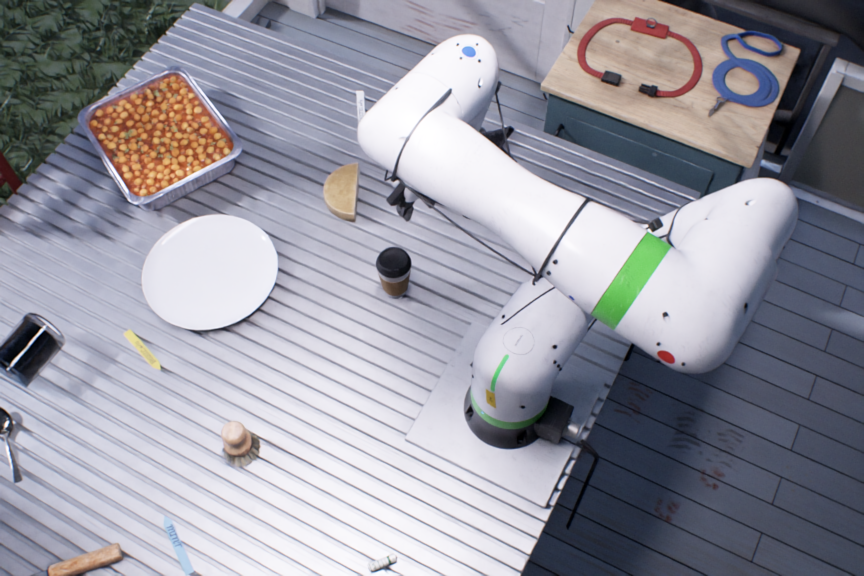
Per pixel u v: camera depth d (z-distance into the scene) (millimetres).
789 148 2843
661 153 2148
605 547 2202
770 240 1092
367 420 1615
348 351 1691
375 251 1813
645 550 2195
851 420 2357
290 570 1478
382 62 3073
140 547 1502
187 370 1674
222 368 1675
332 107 2006
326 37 3143
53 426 1633
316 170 1915
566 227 1060
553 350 1404
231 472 1569
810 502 2244
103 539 1511
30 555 1497
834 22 2348
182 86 1973
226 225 1831
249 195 1890
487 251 1797
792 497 2252
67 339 1714
